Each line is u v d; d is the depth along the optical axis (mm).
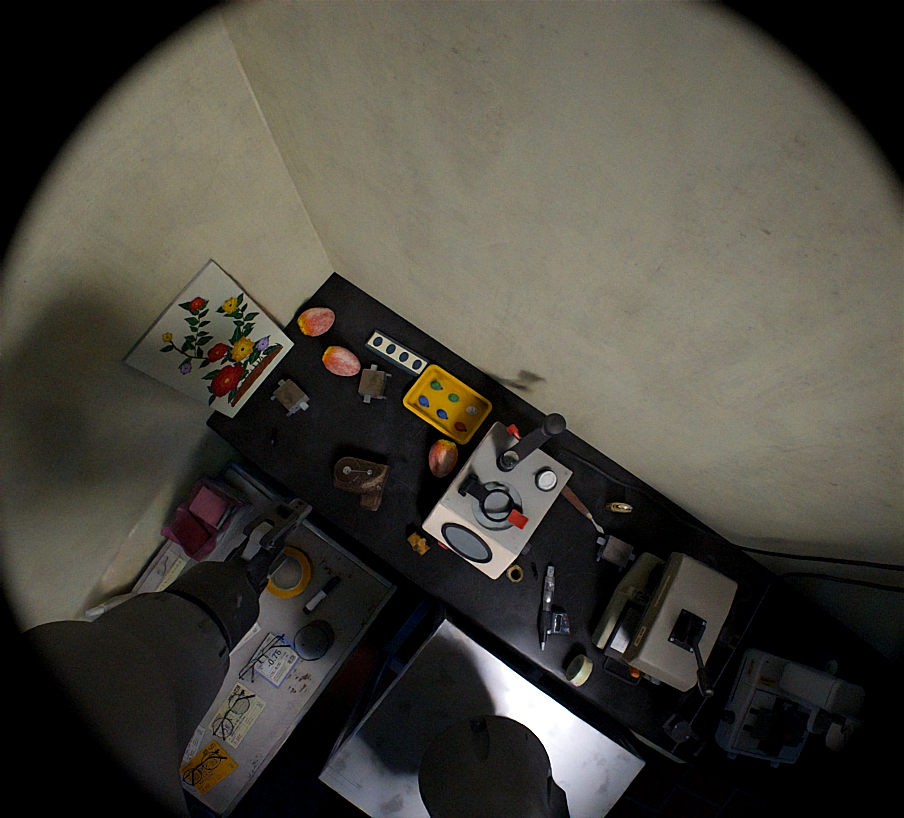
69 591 735
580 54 244
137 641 219
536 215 404
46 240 379
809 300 293
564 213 379
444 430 848
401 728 730
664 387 525
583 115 282
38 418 495
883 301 250
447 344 889
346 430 863
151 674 205
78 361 510
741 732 720
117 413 627
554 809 642
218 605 314
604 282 428
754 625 823
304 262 823
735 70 197
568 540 841
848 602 712
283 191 656
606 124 278
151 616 263
